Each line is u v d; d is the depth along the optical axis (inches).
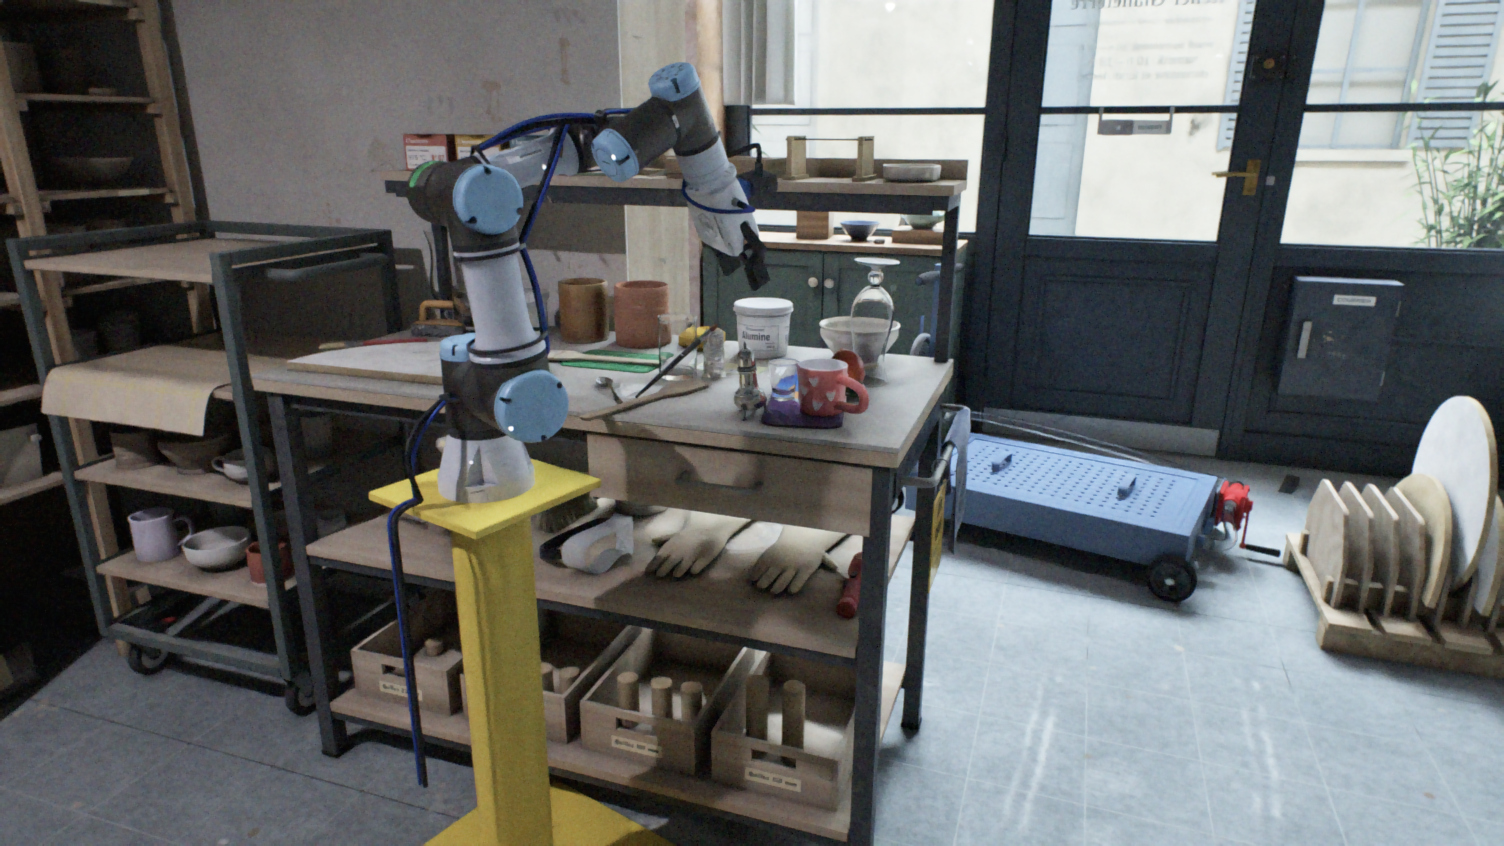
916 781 71.79
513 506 47.70
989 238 143.66
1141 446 144.89
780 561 65.00
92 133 93.84
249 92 85.94
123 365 76.34
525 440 43.65
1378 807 69.56
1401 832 67.15
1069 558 109.00
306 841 65.75
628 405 56.86
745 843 65.53
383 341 72.93
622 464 57.14
